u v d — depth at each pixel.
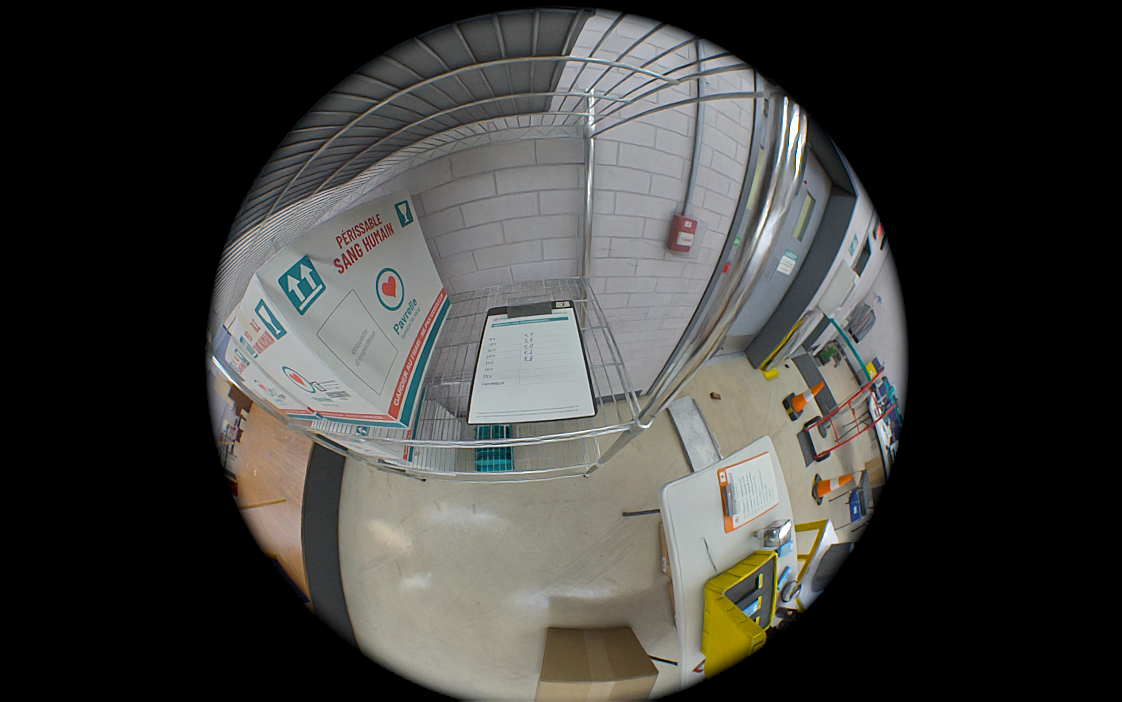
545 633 0.432
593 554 0.802
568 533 0.898
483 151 0.290
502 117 0.163
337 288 0.149
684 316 0.823
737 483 0.409
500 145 0.286
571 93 0.100
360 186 0.220
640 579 0.653
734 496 0.386
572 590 0.652
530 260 0.562
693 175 0.330
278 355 0.097
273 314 0.060
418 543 0.769
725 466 0.460
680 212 0.445
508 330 0.441
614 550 0.806
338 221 0.120
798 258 0.685
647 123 0.238
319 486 0.642
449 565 0.710
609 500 1.013
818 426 0.908
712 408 1.325
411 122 0.090
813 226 0.423
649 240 0.531
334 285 0.143
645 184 0.386
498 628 0.436
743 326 1.309
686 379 0.182
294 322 0.087
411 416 0.308
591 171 0.334
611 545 0.829
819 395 1.133
